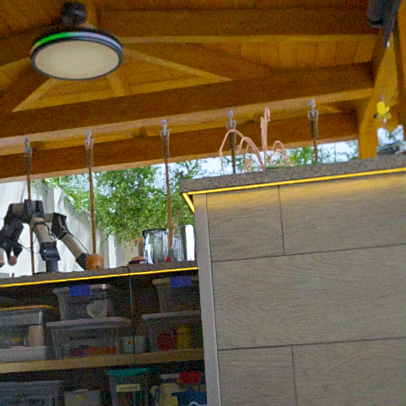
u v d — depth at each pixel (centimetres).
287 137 508.2
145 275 303.5
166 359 290.5
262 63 469.6
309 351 160.6
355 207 161.1
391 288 158.1
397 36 328.4
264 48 447.0
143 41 414.9
